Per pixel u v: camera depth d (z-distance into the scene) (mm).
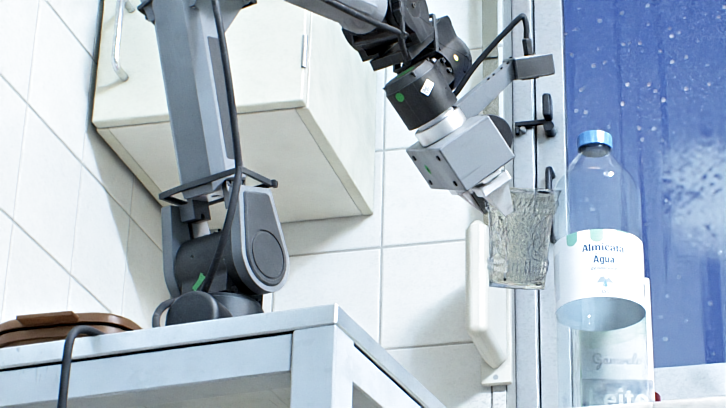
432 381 2234
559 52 2484
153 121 2105
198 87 1403
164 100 2098
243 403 1308
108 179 2169
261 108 2079
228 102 1379
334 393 1146
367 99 2369
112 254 2161
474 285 2127
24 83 1956
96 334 1220
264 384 1184
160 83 2110
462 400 2216
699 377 2246
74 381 1211
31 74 1979
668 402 1521
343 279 2318
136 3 2166
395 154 2381
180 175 1409
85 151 2107
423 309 2278
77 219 2067
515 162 2409
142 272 2252
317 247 2345
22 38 1962
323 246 2344
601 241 1627
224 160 1398
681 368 2255
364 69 2367
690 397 2237
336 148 2188
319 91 2134
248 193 1386
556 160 2414
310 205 2319
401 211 2344
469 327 2113
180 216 1421
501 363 2210
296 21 2109
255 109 2081
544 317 2321
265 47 2102
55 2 2059
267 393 1288
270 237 1399
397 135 2393
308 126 2119
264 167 2217
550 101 2413
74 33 2106
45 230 1977
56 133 2030
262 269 1380
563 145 2421
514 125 2433
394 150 2386
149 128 2118
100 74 2132
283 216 2349
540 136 2434
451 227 2319
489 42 2383
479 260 2142
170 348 1202
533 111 2441
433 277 2294
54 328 1738
